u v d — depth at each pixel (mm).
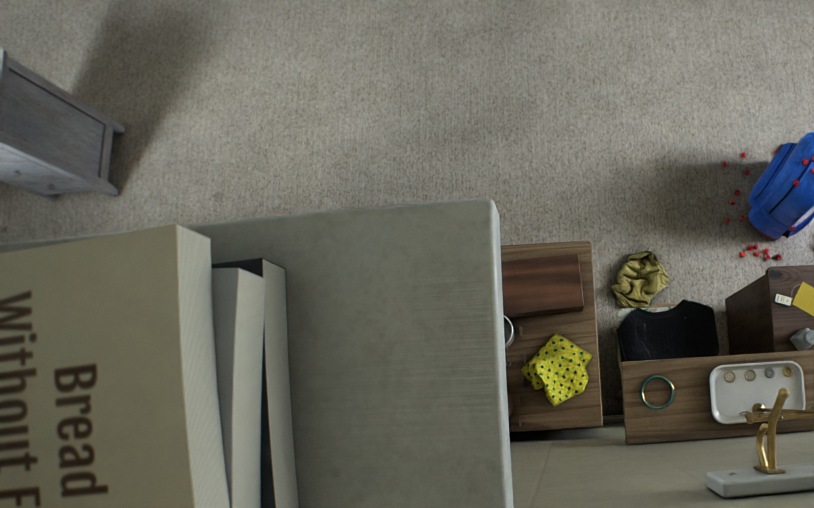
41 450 182
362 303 255
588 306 1468
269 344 235
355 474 248
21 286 188
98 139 2216
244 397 215
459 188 2338
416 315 255
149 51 2394
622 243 2322
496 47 2402
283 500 232
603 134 2366
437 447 249
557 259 1402
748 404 1182
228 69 2386
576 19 2418
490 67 2392
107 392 185
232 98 2372
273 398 234
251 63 2389
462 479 248
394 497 247
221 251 257
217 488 196
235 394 209
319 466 248
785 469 588
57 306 187
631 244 2322
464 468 248
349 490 247
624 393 1189
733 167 2358
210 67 2387
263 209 2324
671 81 2393
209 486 192
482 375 252
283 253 257
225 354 208
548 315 1465
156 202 2324
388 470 248
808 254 2326
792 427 1185
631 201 2339
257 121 2362
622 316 1838
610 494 623
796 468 588
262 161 2344
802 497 524
